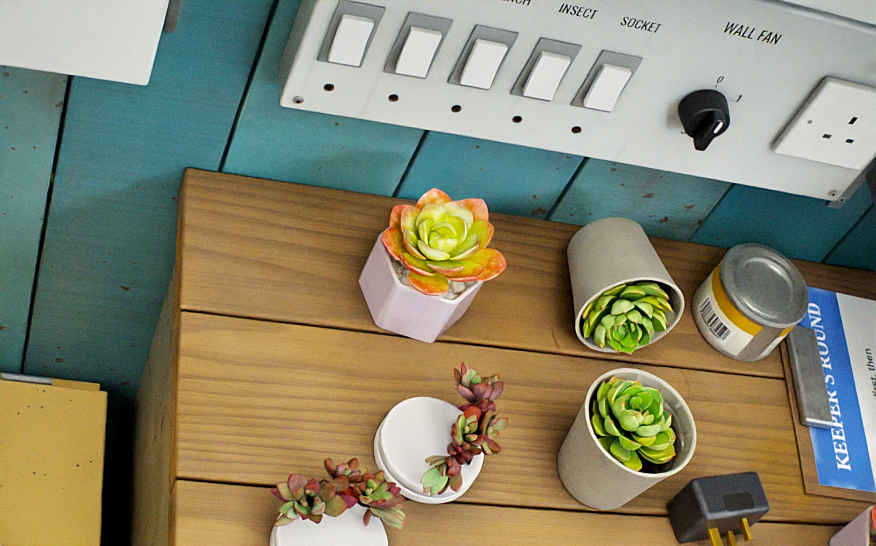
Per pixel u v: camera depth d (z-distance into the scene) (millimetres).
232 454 949
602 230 1101
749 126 1029
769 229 1223
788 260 1163
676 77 977
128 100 1016
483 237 1021
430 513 975
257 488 940
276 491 882
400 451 974
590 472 986
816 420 1131
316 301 1049
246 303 1026
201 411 960
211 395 970
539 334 1103
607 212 1182
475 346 1075
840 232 1235
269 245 1064
